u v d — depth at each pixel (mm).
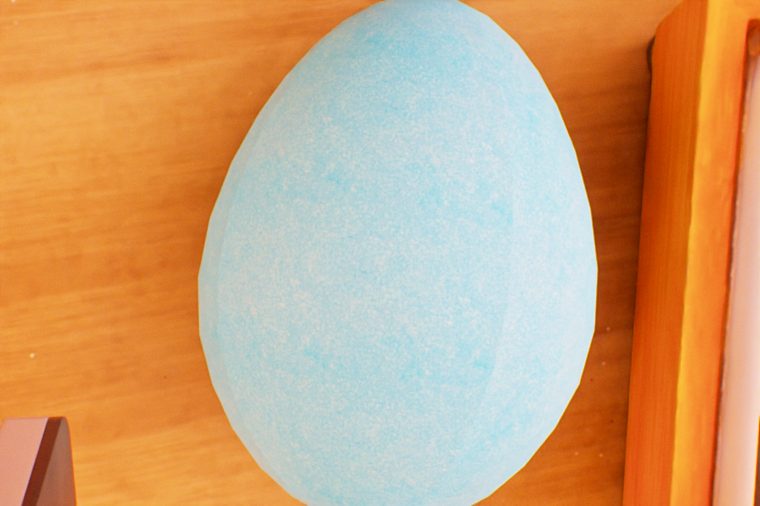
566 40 312
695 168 285
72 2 281
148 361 298
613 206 322
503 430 257
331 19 296
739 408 289
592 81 316
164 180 292
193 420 303
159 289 296
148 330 297
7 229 285
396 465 255
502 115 259
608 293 326
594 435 331
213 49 291
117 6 284
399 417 251
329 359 250
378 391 250
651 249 312
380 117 255
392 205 250
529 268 254
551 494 331
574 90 315
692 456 296
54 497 208
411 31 265
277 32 294
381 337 248
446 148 253
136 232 293
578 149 318
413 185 251
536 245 255
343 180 252
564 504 332
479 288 250
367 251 249
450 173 252
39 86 282
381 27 267
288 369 253
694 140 285
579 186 269
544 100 269
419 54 262
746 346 286
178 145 292
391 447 253
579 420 330
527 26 309
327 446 255
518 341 253
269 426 259
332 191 252
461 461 257
